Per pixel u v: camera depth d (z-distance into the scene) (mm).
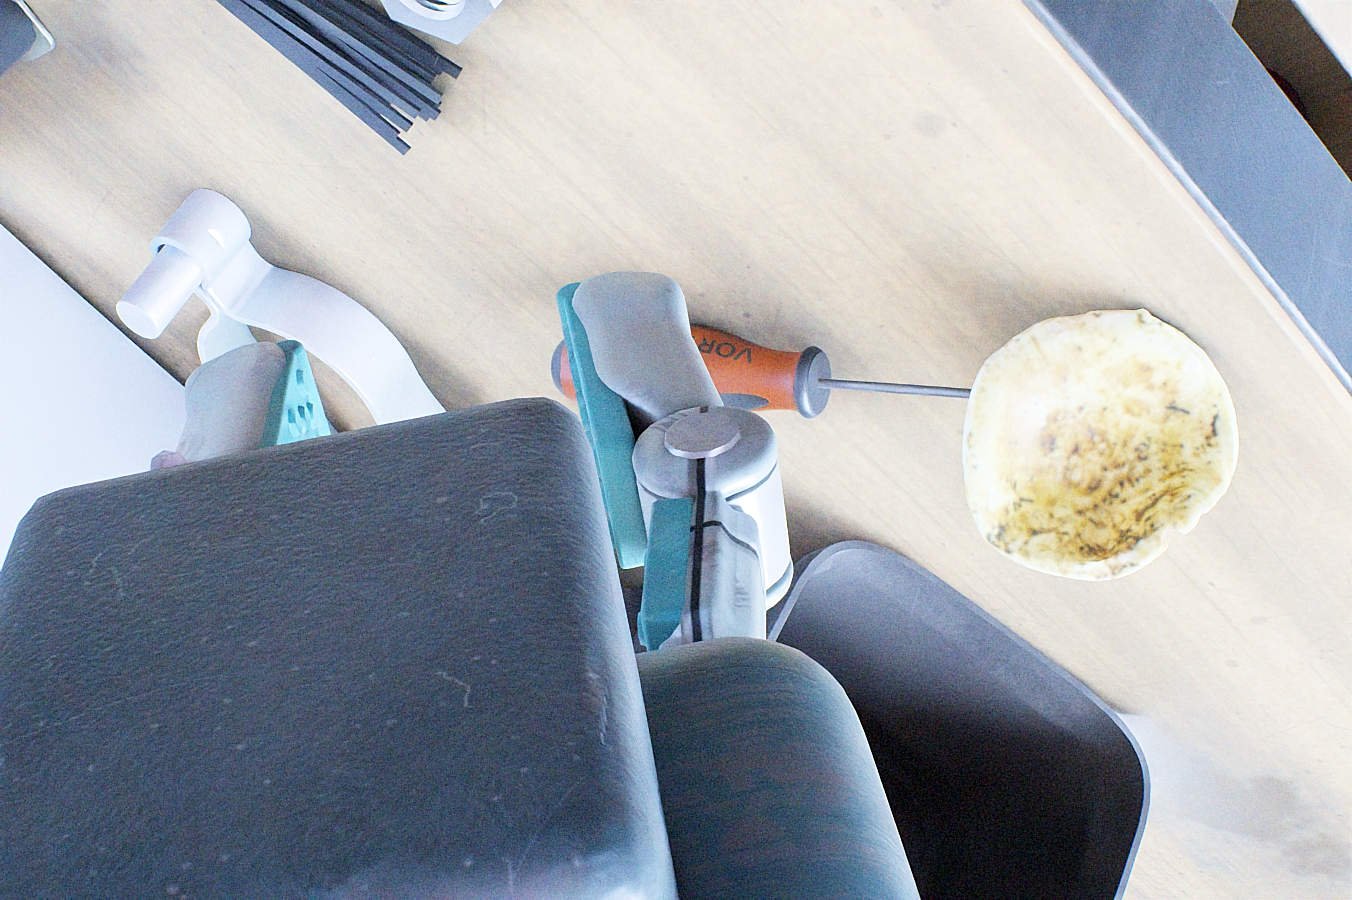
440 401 500
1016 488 340
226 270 467
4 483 518
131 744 62
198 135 441
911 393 376
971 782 529
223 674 65
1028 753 498
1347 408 329
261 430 152
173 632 68
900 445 413
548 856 54
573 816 55
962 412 391
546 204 398
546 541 70
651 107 354
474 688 62
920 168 333
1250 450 354
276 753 60
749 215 369
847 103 327
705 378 151
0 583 74
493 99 375
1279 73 880
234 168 446
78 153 478
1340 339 329
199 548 73
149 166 466
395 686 63
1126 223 318
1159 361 334
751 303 394
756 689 91
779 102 336
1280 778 460
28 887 55
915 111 320
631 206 385
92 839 57
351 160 419
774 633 425
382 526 73
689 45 334
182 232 450
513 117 377
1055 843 490
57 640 69
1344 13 585
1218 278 318
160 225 490
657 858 56
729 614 121
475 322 456
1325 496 354
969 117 315
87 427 541
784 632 510
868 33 309
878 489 434
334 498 75
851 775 87
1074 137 307
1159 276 325
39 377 533
